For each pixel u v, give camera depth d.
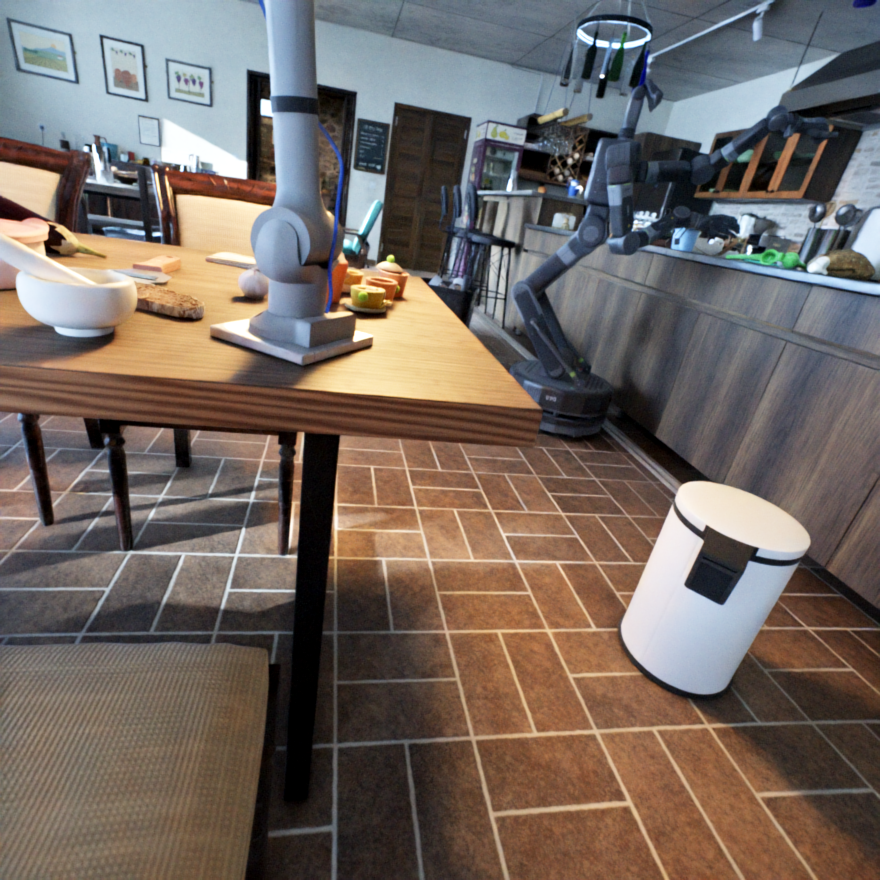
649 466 2.274
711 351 2.062
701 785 0.966
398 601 1.287
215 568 1.293
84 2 5.747
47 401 0.431
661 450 2.496
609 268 2.872
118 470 1.195
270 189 1.417
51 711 0.441
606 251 2.916
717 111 6.283
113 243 1.061
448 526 1.625
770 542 0.988
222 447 1.866
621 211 2.009
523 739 0.993
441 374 0.565
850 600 1.589
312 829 0.801
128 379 0.433
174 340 0.535
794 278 1.693
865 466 1.454
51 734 0.425
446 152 6.955
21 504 1.405
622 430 2.670
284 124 0.492
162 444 1.820
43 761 0.406
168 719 0.447
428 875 0.771
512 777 0.923
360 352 0.596
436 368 0.583
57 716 0.438
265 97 10.378
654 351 2.424
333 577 1.331
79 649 0.507
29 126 6.130
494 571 1.454
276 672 0.563
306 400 0.467
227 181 1.394
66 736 0.424
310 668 0.711
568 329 3.315
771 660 1.295
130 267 0.856
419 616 1.251
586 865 0.816
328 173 11.062
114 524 1.387
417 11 5.319
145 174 2.690
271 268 0.507
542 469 2.103
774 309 1.783
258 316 0.569
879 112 4.056
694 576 1.044
